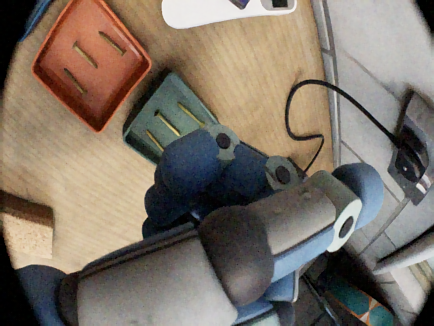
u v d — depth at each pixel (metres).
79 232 0.242
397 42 0.162
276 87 0.309
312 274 3.135
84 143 0.193
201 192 0.089
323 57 0.337
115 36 0.157
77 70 0.150
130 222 0.289
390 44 0.176
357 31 0.218
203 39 0.212
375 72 0.236
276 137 0.372
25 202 0.163
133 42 0.157
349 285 0.945
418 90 0.169
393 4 0.132
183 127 0.254
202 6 0.165
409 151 0.180
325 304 2.773
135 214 0.287
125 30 0.145
